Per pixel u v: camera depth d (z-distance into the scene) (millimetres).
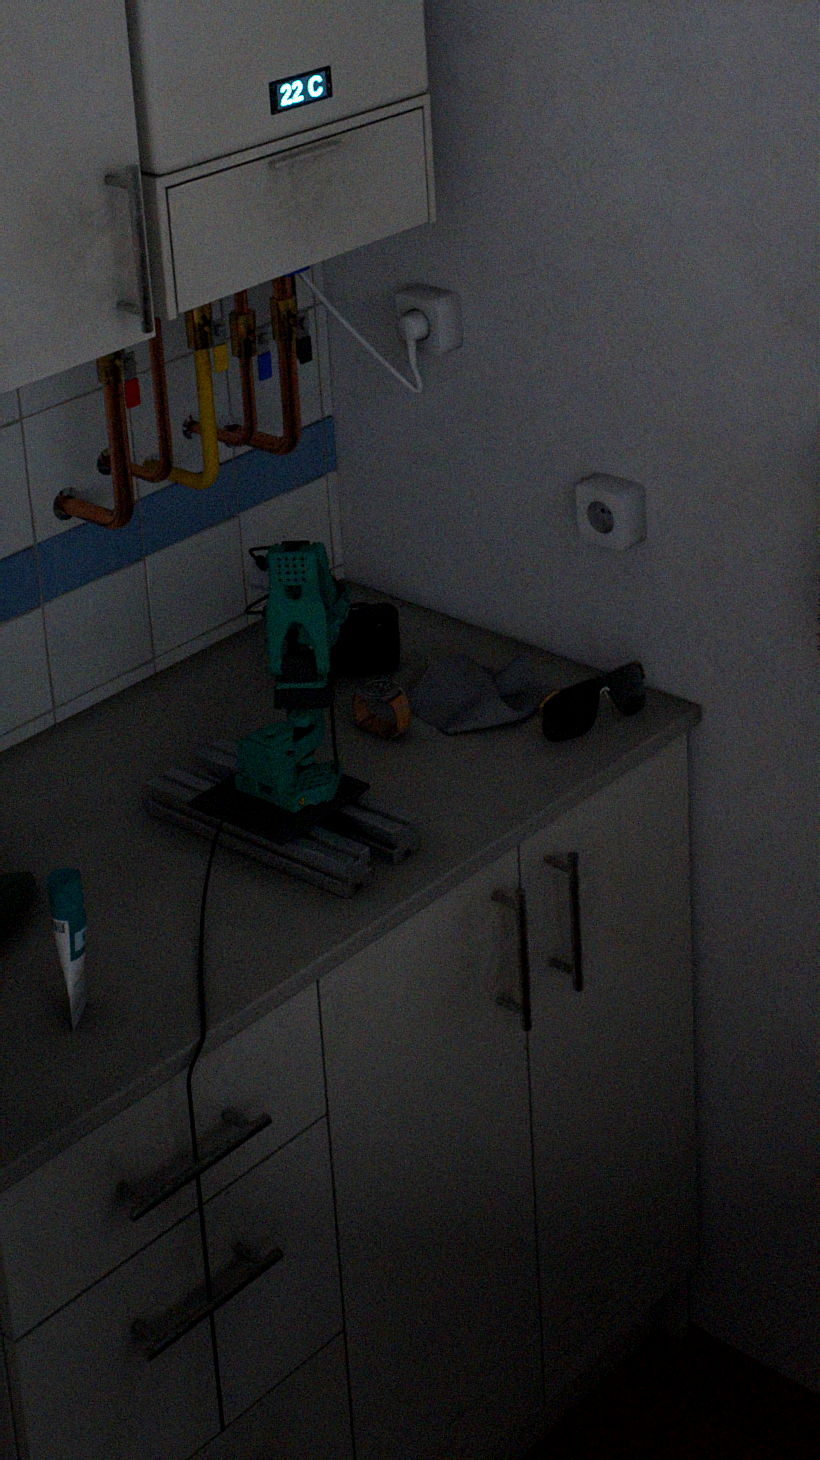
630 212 2622
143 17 2301
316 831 2442
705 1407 2911
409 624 2967
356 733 2712
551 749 2660
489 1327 2646
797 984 2763
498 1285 2646
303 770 2548
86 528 2748
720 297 2570
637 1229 2851
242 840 2476
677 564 2714
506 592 2913
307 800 2475
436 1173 2521
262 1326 2344
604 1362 2950
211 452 2724
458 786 2592
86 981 2279
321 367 3004
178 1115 2199
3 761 2685
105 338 2327
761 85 2460
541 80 2657
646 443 2696
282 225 2492
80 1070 2150
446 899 2454
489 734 2697
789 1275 2900
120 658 2824
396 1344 2519
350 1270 2437
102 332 2323
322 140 2517
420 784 2600
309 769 2515
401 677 2835
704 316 2591
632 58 2563
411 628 2956
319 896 2401
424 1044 2467
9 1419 2130
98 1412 2185
